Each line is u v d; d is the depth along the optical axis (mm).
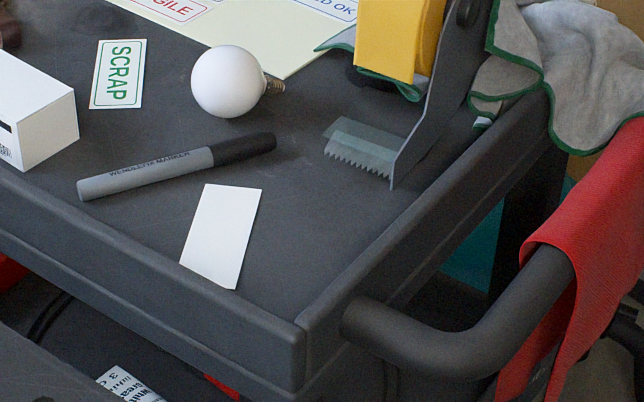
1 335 525
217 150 757
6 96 754
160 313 645
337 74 860
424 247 687
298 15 924
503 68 813
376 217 730
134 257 631
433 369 598
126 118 809
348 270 624
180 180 755
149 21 916
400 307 693
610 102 812
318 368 620
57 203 662
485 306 1095
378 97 770
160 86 842
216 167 767
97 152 777
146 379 1060
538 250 667
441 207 685
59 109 759
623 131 754
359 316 616
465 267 1374
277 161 774
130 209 730
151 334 664
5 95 755
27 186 674
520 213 953
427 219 673
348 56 844
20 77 772
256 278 683
